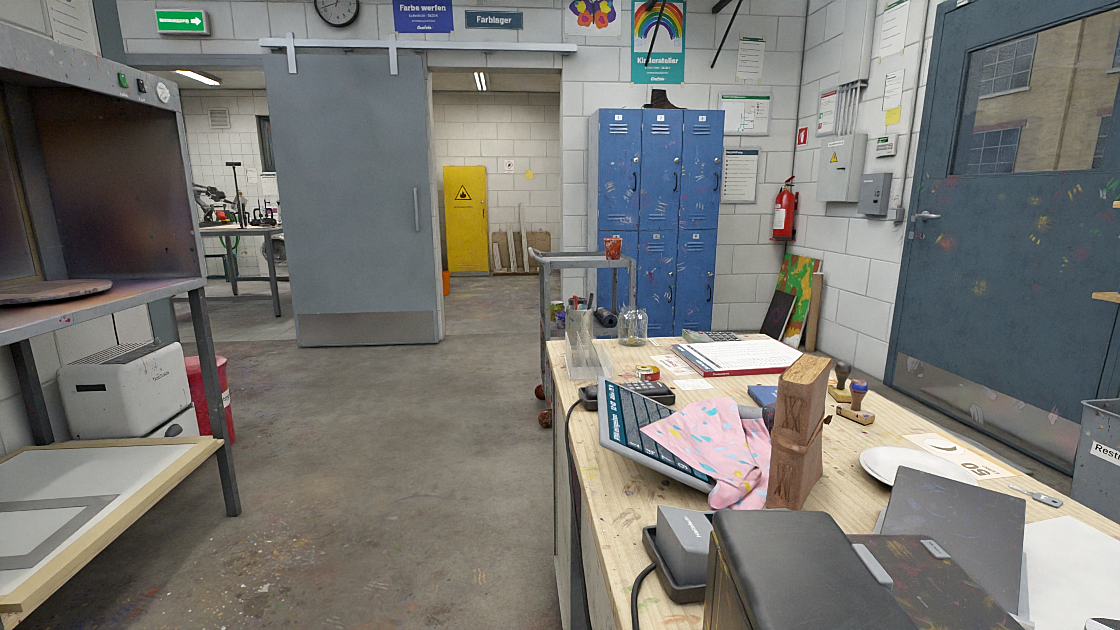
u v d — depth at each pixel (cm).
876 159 316.5
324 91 356.8
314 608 144.3
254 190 744.0
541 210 791.2
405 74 359.4
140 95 139.5
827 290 370.1
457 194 724.5
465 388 312.1
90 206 160.0
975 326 249.9
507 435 250.2
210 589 151.2
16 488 144.1
